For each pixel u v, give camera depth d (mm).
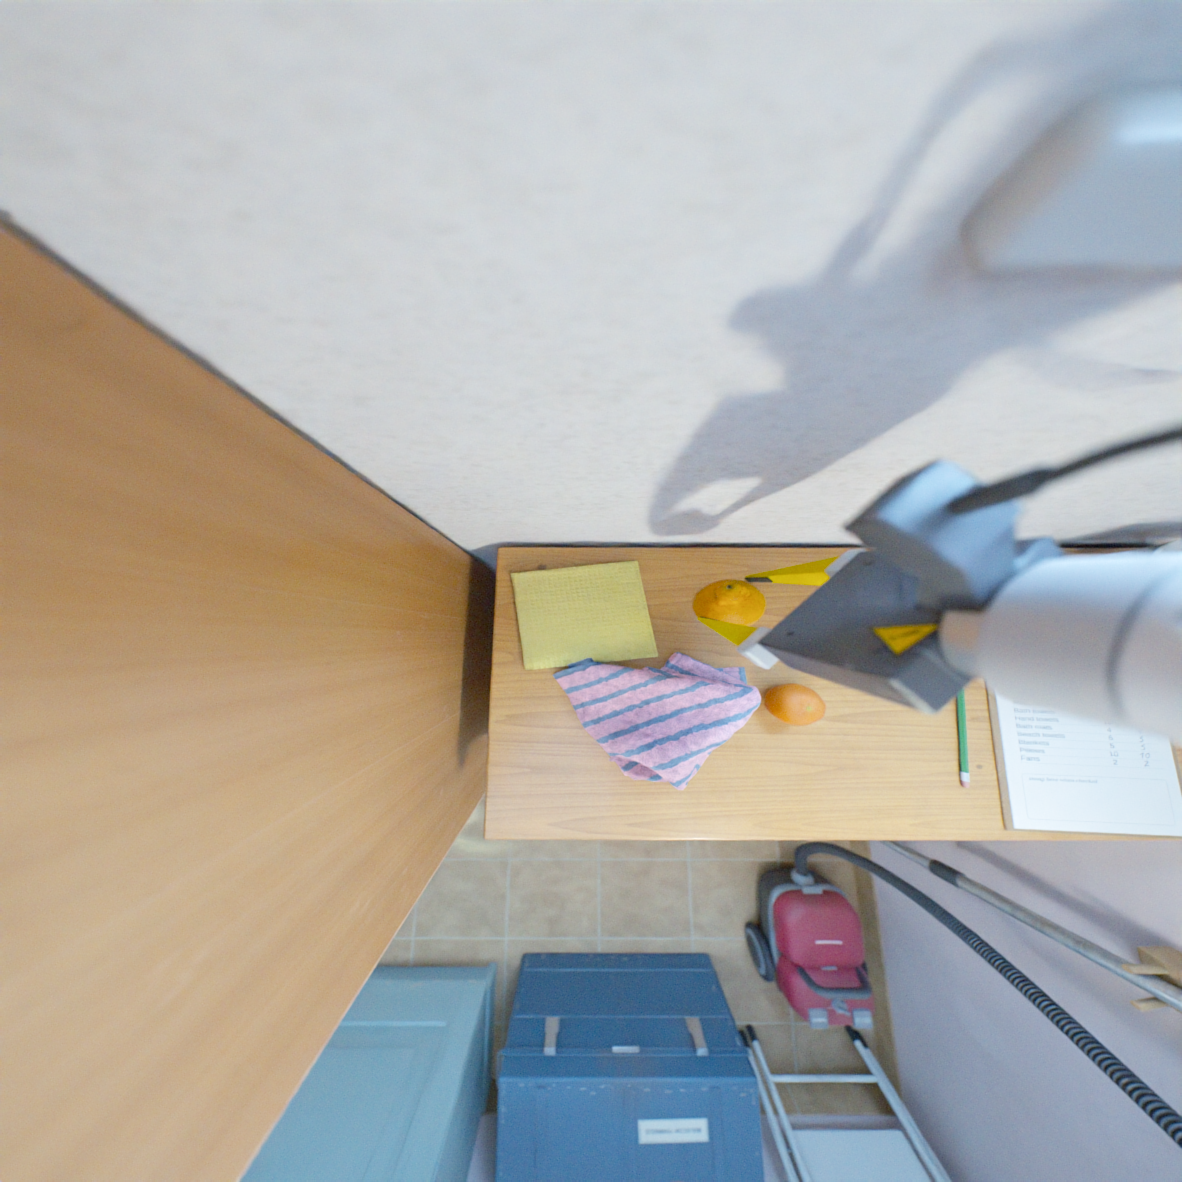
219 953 160
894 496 105
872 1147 865
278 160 92
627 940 1144
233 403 165
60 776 111
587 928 1151
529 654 417
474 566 525
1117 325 140
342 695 240
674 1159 785
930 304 131
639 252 114
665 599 441
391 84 79
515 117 84
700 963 1099
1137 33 72
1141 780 398
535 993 1006
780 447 231
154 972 135
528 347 151
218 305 132
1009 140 88
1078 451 235
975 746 409
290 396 182
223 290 126
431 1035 919
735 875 1179
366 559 266
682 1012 954
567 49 74
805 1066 1083
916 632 141
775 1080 972
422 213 103
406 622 326
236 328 142
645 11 70
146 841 133
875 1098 1031
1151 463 251
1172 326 140
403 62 76
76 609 114
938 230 107
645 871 1181
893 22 71
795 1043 1095
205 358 157
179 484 143
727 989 1120
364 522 263
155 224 106
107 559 122
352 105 82
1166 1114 449
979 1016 812
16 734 102
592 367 162
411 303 131
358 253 114
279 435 190
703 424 206
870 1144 870
